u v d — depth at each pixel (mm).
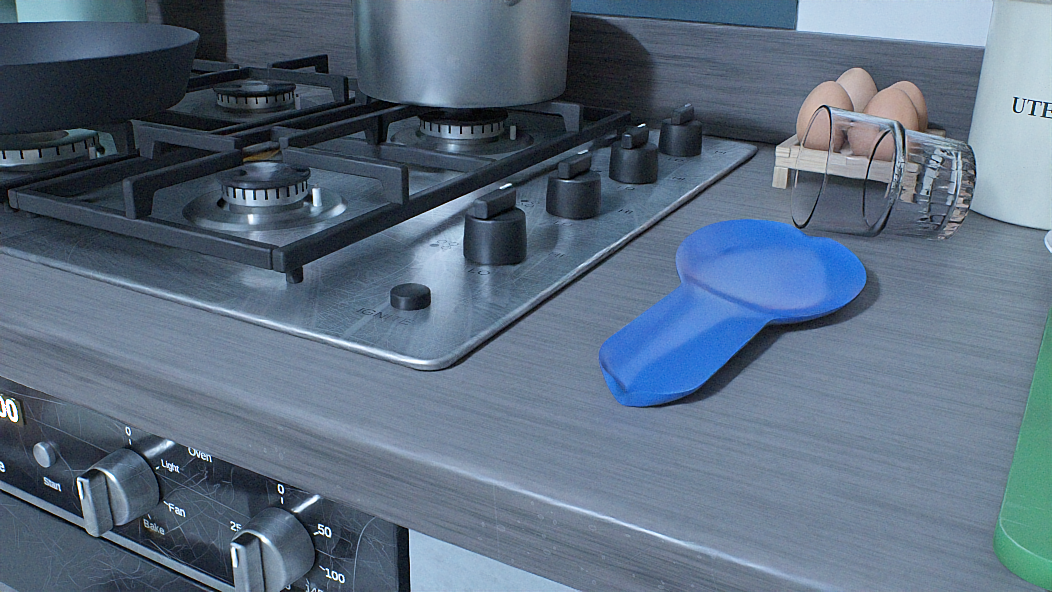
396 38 715
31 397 505
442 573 398
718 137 881
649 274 537
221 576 473
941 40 782
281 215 591
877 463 354
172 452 459
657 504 326
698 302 466
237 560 409
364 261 528
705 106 878
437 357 416
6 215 592
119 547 513
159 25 793
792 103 839
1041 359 417
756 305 481
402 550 408
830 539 309
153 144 650
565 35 762
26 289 495
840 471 348
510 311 466
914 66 782
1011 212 642
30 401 507
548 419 380
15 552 571
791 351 445
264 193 592
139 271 505
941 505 329
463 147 775
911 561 299
